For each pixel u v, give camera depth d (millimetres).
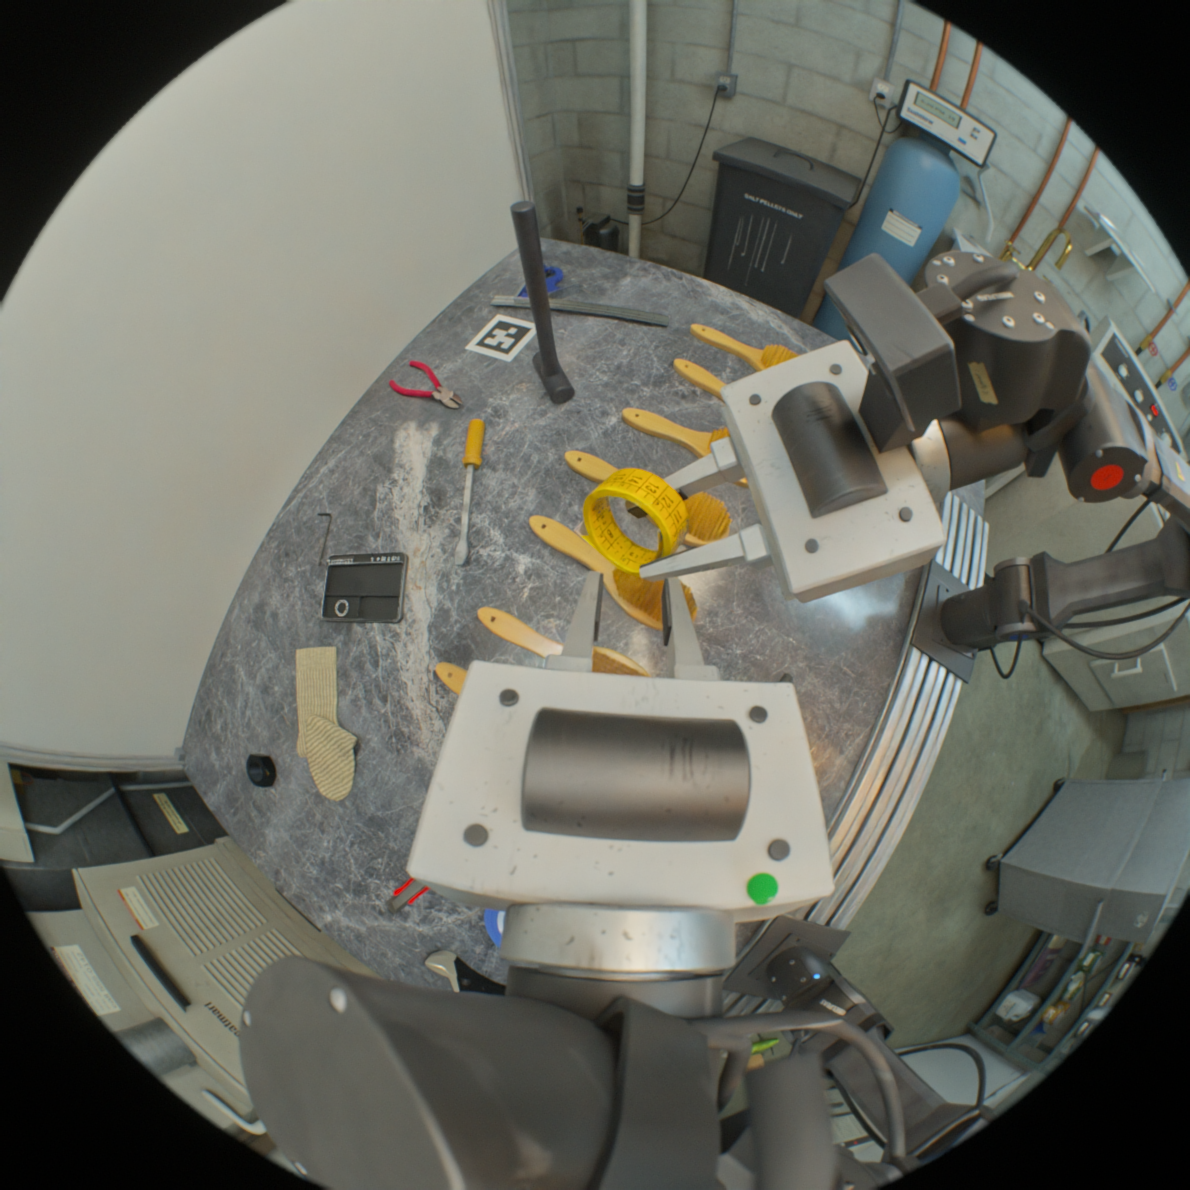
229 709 453
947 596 427
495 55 222
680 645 163
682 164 1029
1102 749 925
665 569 211
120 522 251
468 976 350
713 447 201
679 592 189
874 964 858
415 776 435
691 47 447
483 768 103
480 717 116
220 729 445
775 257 960
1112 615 653
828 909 349
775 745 112
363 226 361
